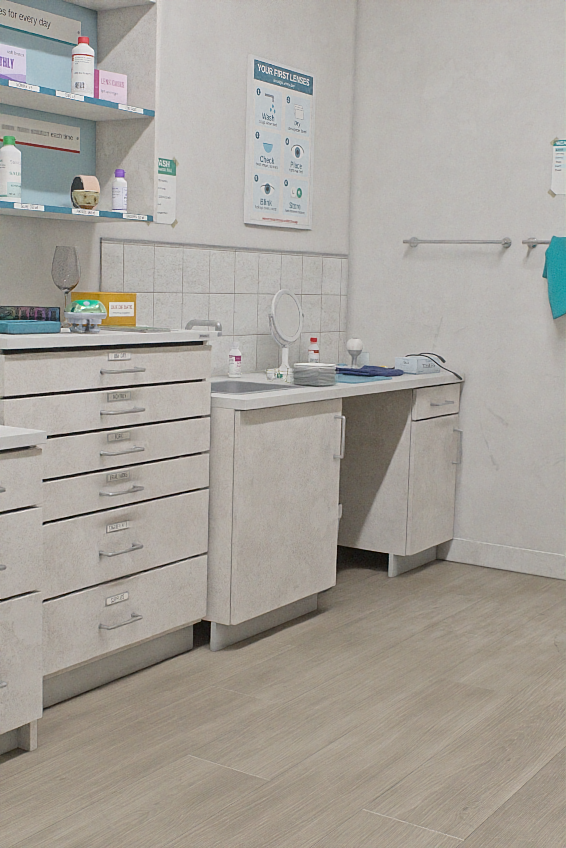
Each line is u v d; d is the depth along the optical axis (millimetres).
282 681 3179
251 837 2275
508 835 2311
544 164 4299
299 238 4467
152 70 3319
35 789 2460
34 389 2732
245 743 2742
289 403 3473
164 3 3679
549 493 4399
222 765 2613
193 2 3800
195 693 3067
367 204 4723
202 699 3024
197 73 3852
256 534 3422
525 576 4420
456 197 4505
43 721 2841
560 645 3568
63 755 2641
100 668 3097
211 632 3418
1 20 3106
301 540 3640
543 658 3438
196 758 2647
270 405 3387
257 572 3445
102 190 3461
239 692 3084
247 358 4229
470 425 4555
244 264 4161
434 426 4380
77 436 2870
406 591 4157
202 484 3326
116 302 3280
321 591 4100
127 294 3318
